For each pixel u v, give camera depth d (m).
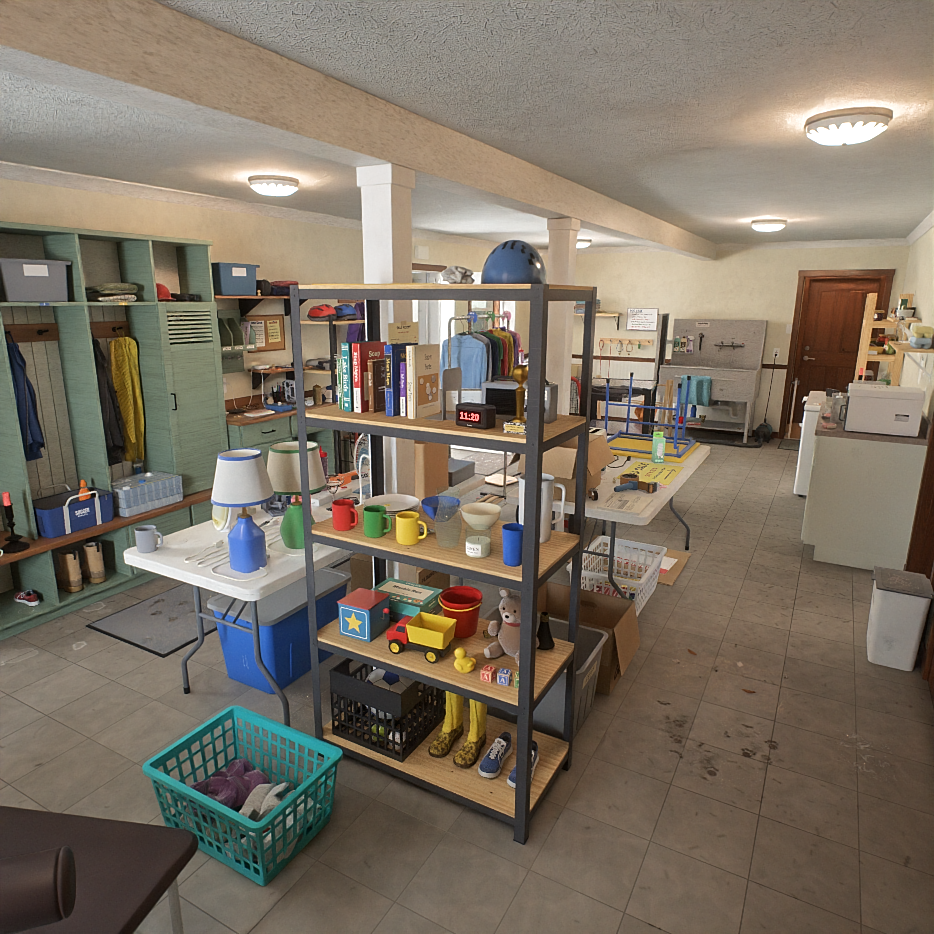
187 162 3.475
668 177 3.817
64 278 3.594
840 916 1.940
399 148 2.461
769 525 5.285
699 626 3.650
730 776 2.505
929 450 3.988
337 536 2.304
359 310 6.088
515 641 2.279
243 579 2.444
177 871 1.566
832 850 2.172
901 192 4.296
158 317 4.067
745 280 8.385
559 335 4.252
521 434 1.928
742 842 2.201
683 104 2.379
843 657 3.343
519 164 3.333
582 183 4.036
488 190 3.090
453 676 2.215
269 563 2.592
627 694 3.019
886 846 2.189
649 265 8.917
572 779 2.484
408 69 2.031
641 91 2.232
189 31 1.657
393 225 2.514
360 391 2.248
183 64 1.654
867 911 1.956
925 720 2.846
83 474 4.034
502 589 2.301
